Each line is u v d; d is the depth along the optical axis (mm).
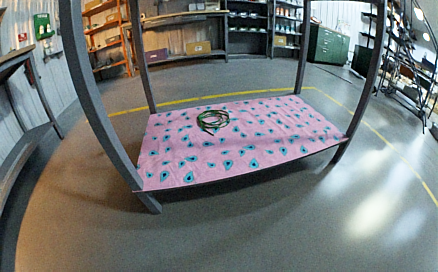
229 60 2616
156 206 458
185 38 2524
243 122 658
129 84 1833
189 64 2474
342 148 594
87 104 211
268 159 481
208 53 2305
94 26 1545
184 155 506
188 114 726
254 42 2843
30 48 344
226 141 561
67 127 1009
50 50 895
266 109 748
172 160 487
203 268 336
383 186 461
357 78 2216
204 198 557
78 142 826
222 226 462
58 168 596
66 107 1442
